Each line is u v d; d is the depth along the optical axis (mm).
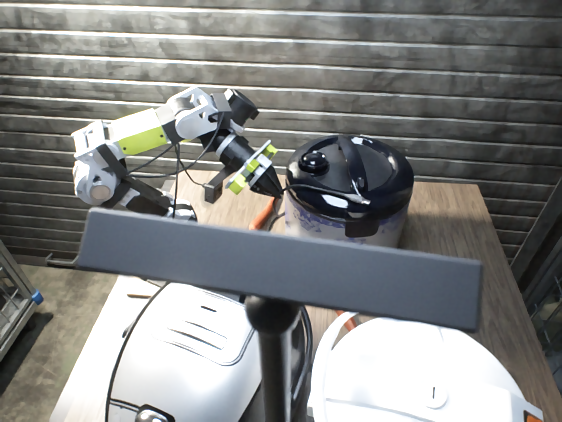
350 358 539
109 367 802
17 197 1776
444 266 161
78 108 1419
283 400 262
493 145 1310
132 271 177
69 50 1276
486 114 1240
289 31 1150
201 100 758
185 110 716
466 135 1298
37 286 1937
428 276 161
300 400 751
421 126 1297
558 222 1569
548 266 1132
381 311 160
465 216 1099
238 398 541
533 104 1202
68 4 1185
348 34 1135
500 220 1513
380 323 591
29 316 1651
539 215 1451
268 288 168
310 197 792
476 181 1412
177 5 1143
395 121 1296
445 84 1194
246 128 1392
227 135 782
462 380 496
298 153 886
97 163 693
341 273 165
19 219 1877
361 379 512
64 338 1736
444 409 472
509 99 1206
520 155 1320
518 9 1039
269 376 237
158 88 1326
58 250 2002
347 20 1110
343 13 1104
